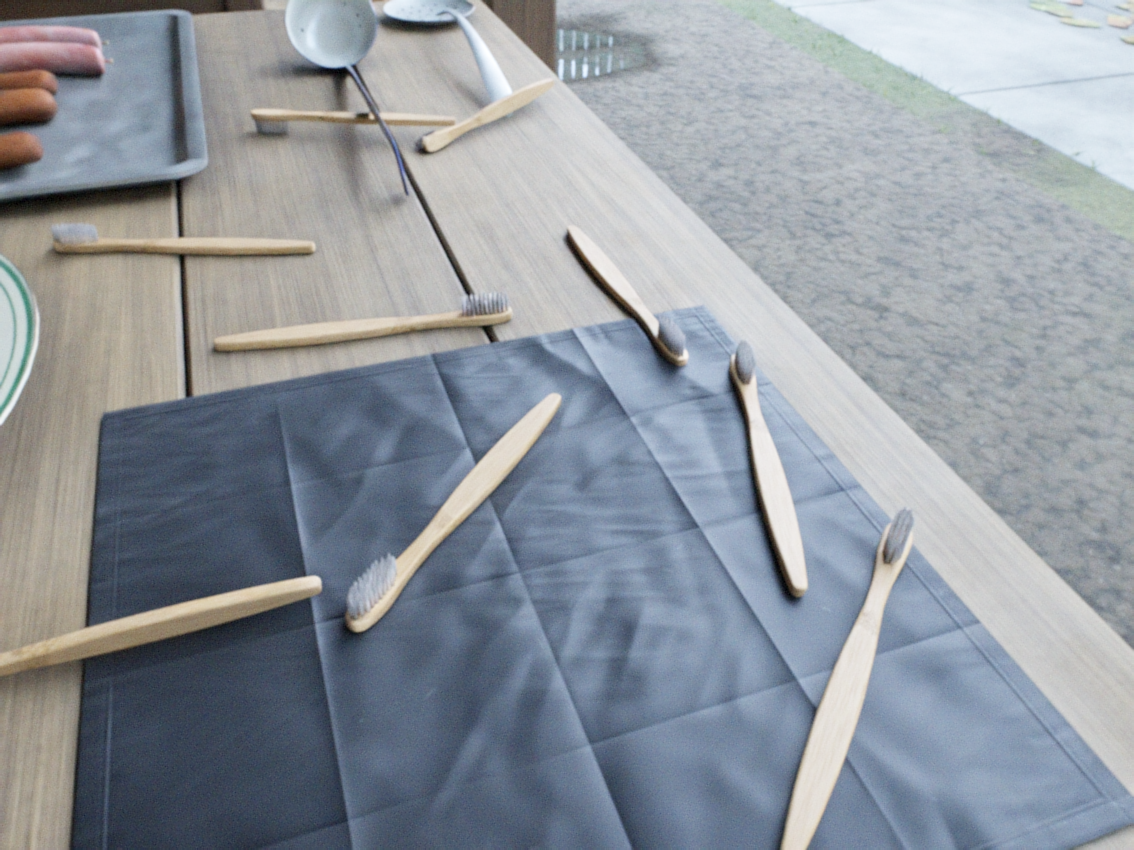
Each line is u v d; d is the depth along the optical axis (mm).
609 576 392
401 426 468
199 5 1405
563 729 334
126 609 373
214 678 348
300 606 376
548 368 510
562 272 598
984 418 1710
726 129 2808
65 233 600
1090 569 1418
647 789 316
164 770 318
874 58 3338
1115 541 1467
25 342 476
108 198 670
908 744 332
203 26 1003
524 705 341
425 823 305
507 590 384
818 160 2636
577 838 302
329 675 350
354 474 439
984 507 432
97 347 521
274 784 315
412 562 387
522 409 481
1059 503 1533
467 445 457
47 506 421
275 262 601
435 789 315
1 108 746
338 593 381
